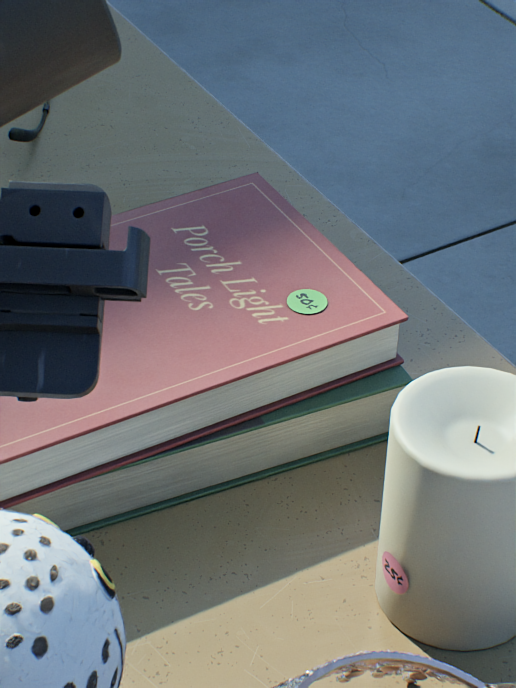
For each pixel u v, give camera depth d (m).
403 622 0.716
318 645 0.714
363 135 2.435
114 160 1.003
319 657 0.709
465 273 2.180
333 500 0.783
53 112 1.044
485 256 2.210
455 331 0.883
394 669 0.679
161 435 0.753
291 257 0.825
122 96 1.060
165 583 0.740
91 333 0.470
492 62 2.608
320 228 0.953
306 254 0.827
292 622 0.724
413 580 0.698
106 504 0.762
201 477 0.778
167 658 0.707
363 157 2.389
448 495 0.660
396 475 0.679
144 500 0.771
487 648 0.714
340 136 2.431
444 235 2.245
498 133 2.447
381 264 0.928
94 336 0.470
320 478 0.794
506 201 2.311
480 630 0.705
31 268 0.454
